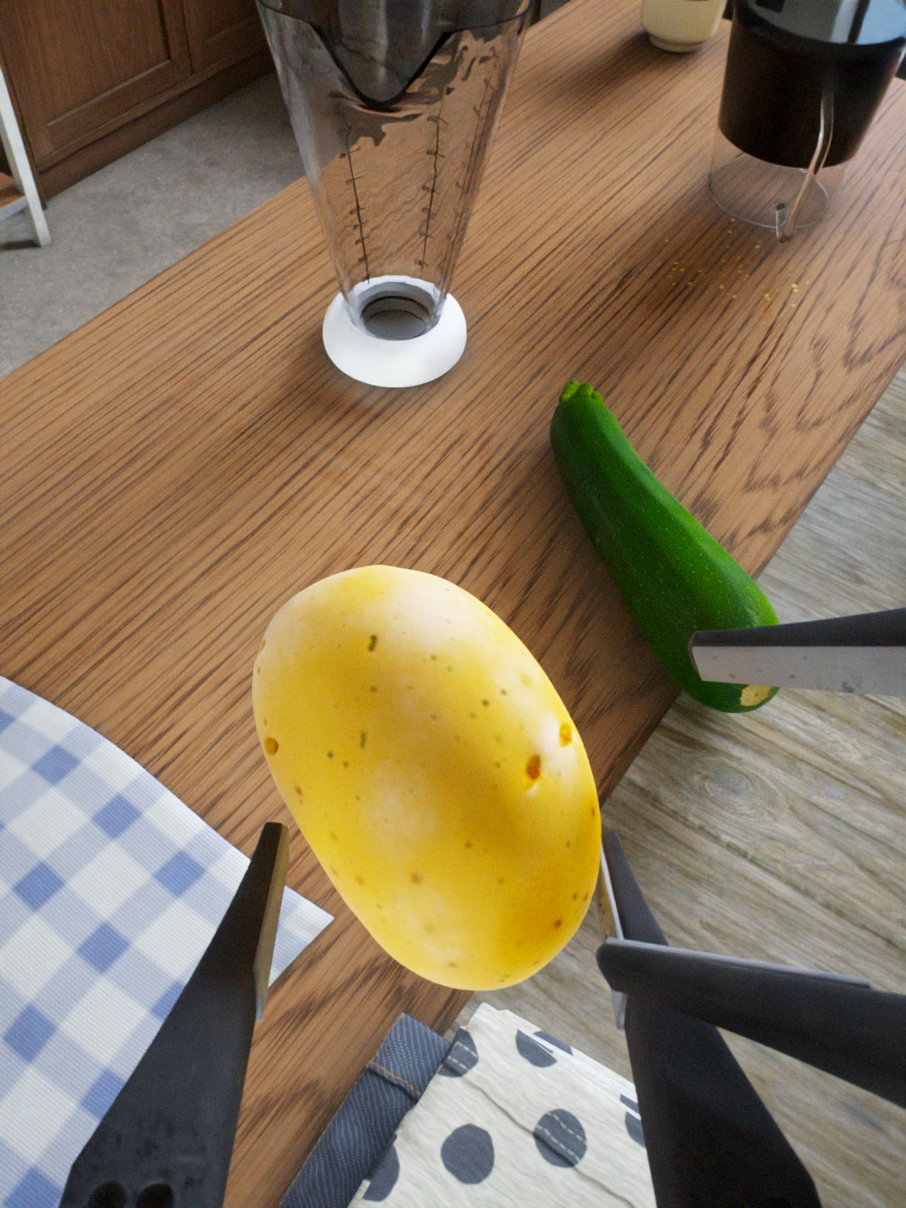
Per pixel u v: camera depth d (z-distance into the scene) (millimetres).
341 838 180
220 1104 147
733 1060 156
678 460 526
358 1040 355
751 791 413
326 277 607
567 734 191
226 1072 151
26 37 1643
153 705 431
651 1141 153
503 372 562
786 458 530
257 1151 333
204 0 1900
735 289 613
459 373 560
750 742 426
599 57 781
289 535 489
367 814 176
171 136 1989
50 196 1850
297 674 183
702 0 750
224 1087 149
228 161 1941
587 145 704
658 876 390
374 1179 305
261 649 200
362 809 176
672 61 781
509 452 526
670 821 404
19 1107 337
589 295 605
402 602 186
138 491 502
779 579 478
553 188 671
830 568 483
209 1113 144
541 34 801
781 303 607
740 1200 134
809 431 542
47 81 1715
